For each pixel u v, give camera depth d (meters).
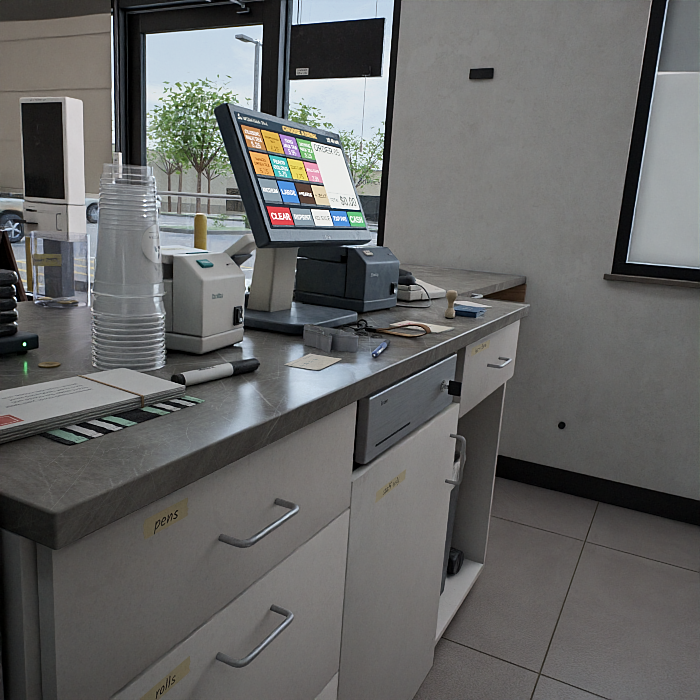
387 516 1.086
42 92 3.870
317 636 0.910
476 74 2.666
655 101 2.468
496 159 2.695
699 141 2.423
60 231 3.612
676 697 1.601
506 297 2.745
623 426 2.629
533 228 2.670
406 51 2.799
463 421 1.890
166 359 0.894
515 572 2.120
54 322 1.096
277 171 1.081
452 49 2.708
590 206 2.556
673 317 2.482
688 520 2.565
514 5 2.569
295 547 0.810
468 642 1.754
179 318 0.917
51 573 0.478
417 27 2.761
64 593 0.490
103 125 3.687
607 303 2.583
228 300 0.961
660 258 2.545
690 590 2.084
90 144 3.754
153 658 0.596
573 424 2.720
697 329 2.450
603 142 2.498
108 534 0.522
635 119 2.471
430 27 2.735
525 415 2.810
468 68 2.690
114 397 0.663
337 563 0.933
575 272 2.621
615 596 2.021
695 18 2.369
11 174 4.109
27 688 0.498
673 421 2.540
